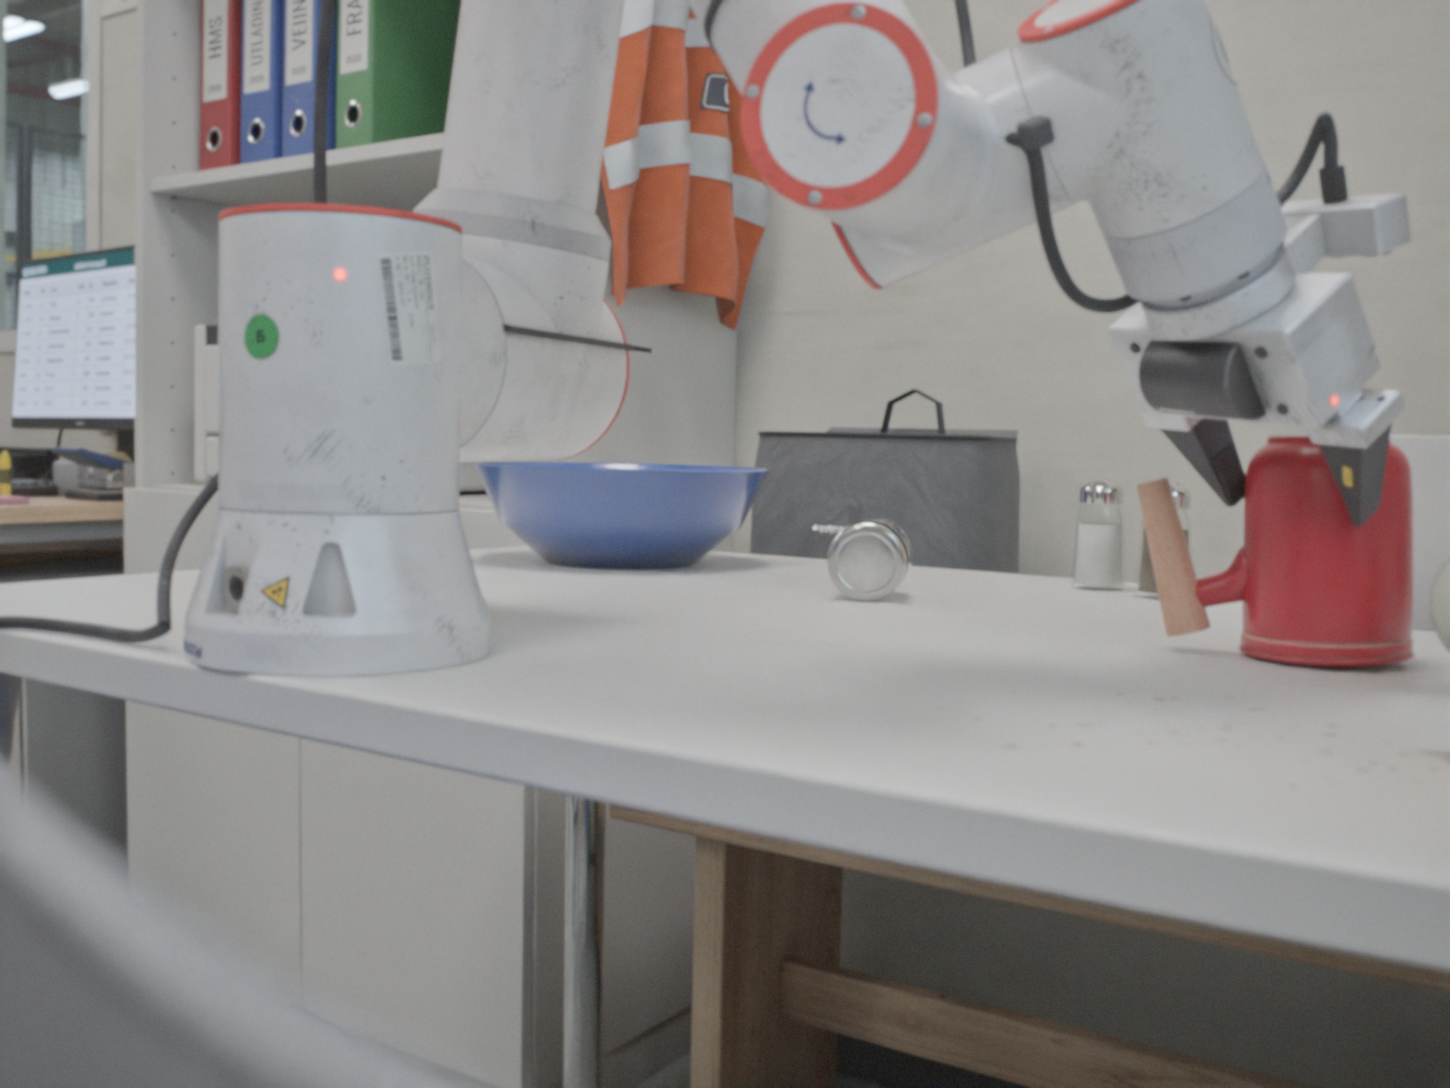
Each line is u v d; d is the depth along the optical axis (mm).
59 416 2445
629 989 1745
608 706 560
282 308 618
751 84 537
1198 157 595
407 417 638
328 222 614
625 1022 1741
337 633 613
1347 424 630
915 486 1434
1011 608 938
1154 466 1565
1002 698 598
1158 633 824
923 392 1600
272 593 616
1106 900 400
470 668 644
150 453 1977
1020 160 608
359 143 1795
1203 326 638
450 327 661
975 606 945
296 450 621
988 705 581
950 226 604
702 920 1525
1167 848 389
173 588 940
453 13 1897
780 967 1622
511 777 528
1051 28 588
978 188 594
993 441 1430
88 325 2390
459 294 673
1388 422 631
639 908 1753
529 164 747
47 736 2032
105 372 2349
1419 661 731
